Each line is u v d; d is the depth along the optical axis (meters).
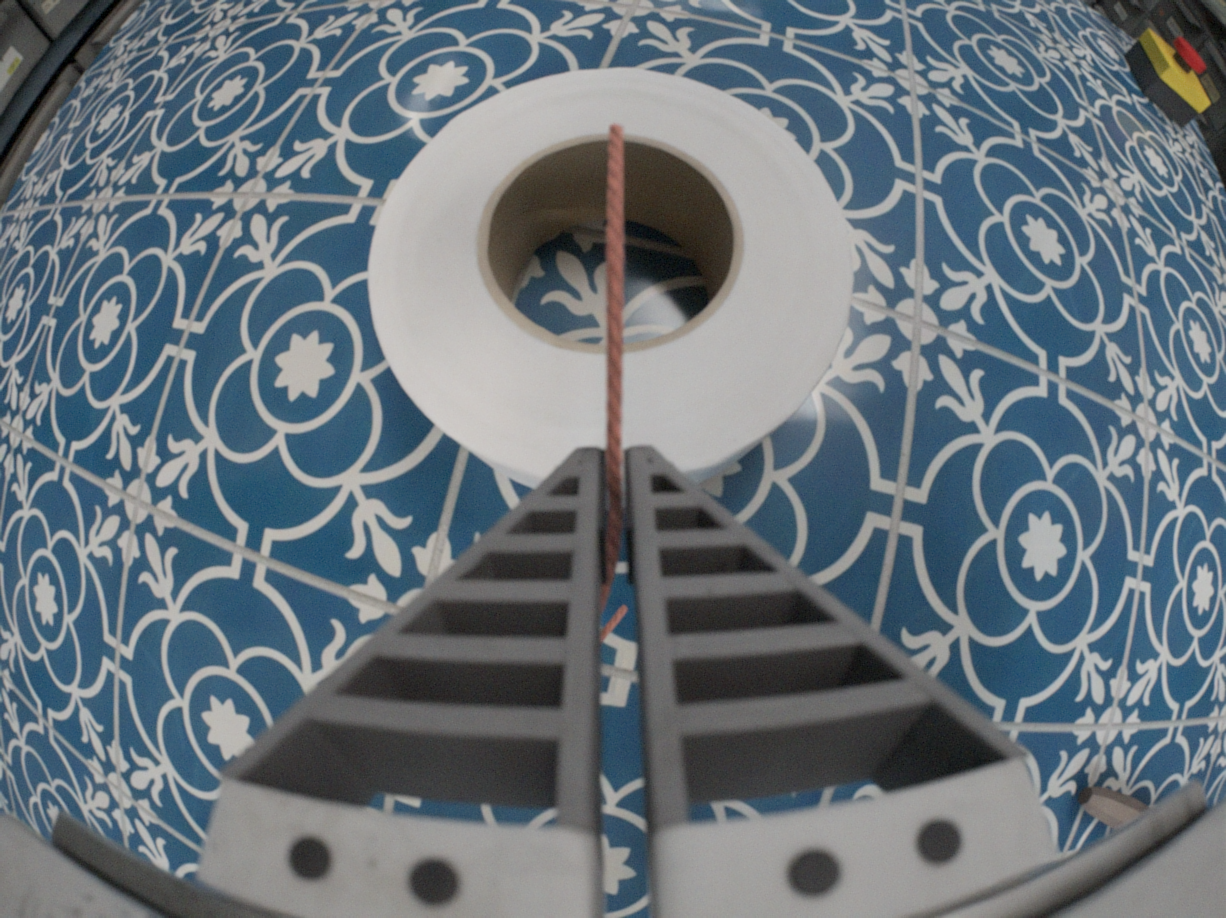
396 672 0.058
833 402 0.212
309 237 0.218
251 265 0.216
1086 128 0.253
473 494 0.202
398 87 0.234
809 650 0.058
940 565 0.203
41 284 0.214
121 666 0.182
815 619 0.064
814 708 0.050
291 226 0.219
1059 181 0.240
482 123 0.169
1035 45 0.267
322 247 0.217
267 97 0.234
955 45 0.256
